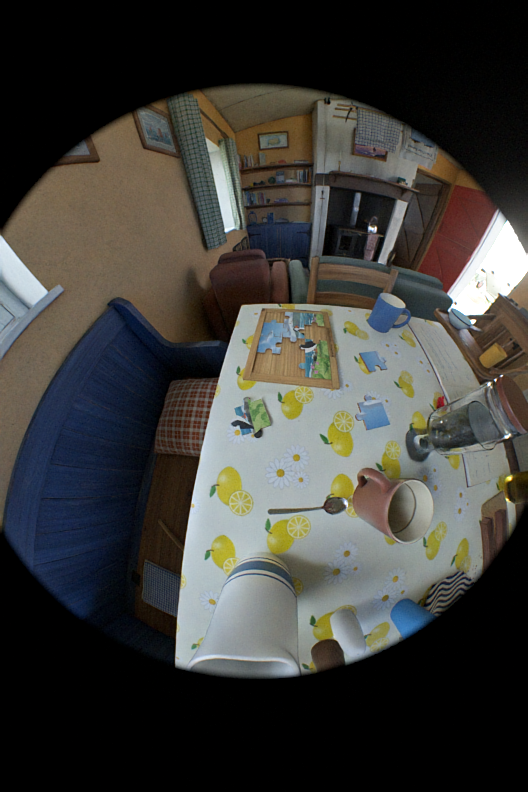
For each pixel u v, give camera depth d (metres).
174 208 0.517
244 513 0.200
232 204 1.161
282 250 2.180
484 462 0.130
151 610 0.189
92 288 0.297
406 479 0.120
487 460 0.128
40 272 0.141
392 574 0.101
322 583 0.122
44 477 0.155
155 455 0.551
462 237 0.761
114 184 0.203
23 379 0.149
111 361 0.396
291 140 0.790
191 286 0.849
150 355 0.578
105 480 0.337
